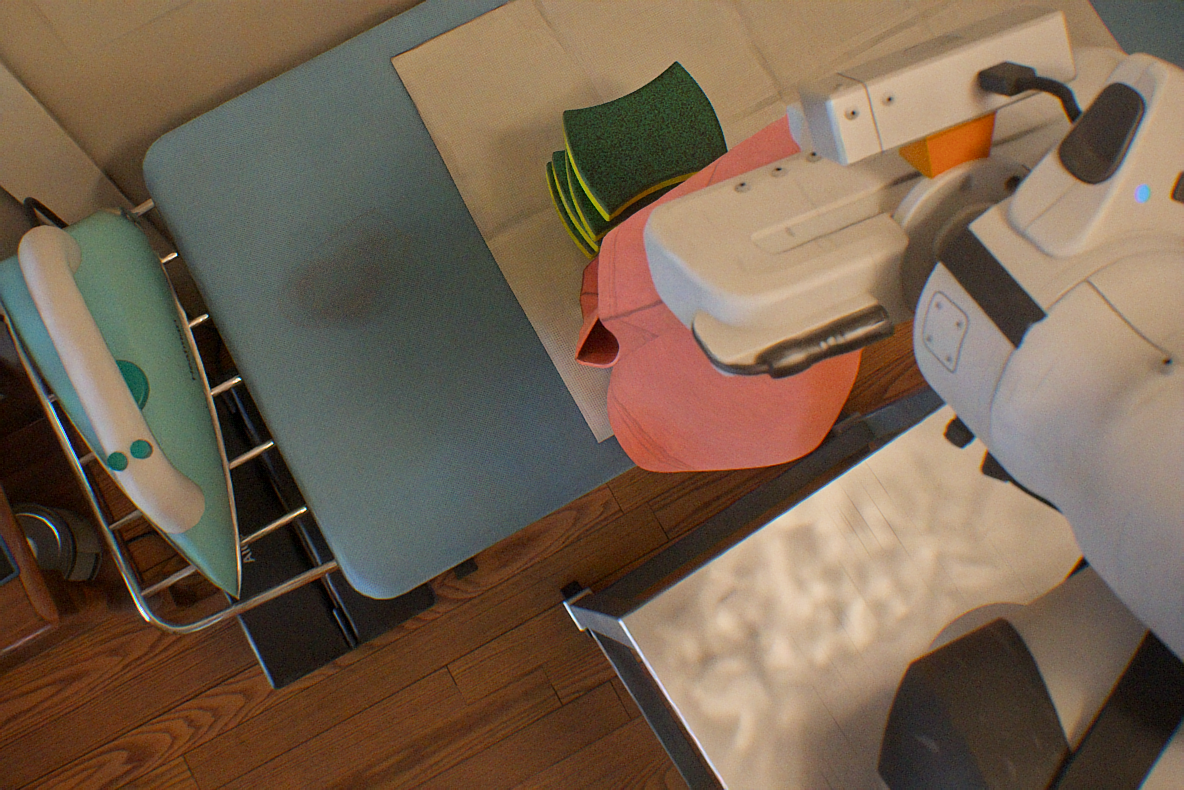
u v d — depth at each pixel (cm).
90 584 134.5
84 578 160.9
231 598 146.0
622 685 178.2
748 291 47.6
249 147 105.6
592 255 98.6
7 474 168.0
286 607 145.6
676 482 184.3
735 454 97.0
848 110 45.6
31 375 103.3
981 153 47.9
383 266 103.2
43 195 120.0
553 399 100.6
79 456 168.4
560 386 100.8
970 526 107.0
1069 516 38.9
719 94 105.6
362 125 105.8
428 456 99.8
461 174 104.4
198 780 176.2
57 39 99.8
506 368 101.2
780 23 106.9
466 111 105.6
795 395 85.5
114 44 104.9
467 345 101.6
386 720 177.7
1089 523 37.7
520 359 101.3
